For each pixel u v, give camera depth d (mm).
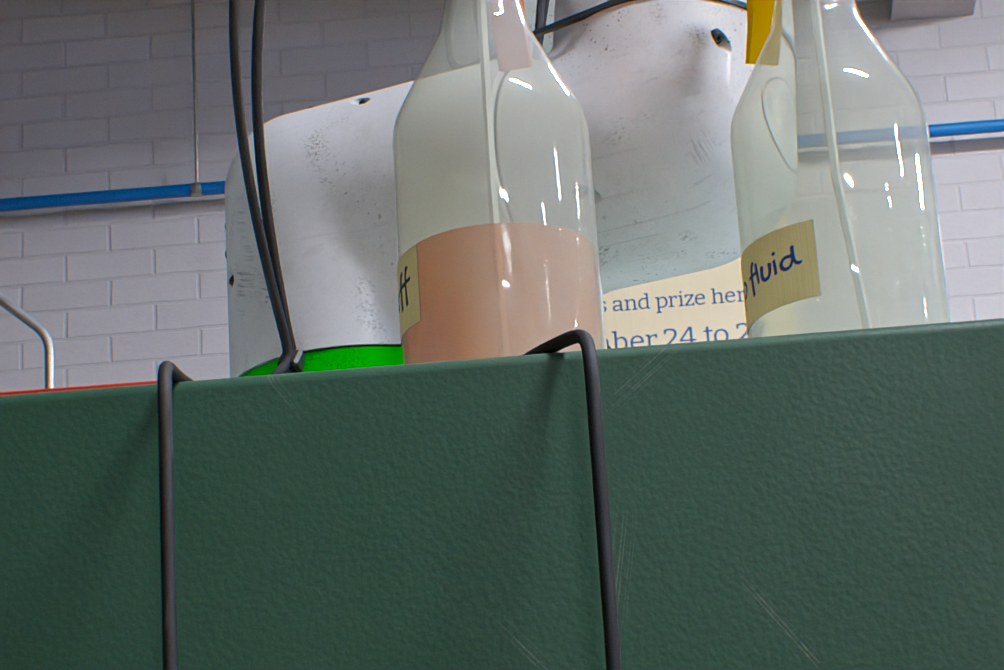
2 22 6722
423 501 1015
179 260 6486
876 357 1023
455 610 1000
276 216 1381
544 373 1029
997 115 6488
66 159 6590
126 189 6474
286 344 1345
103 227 6525
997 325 1025
